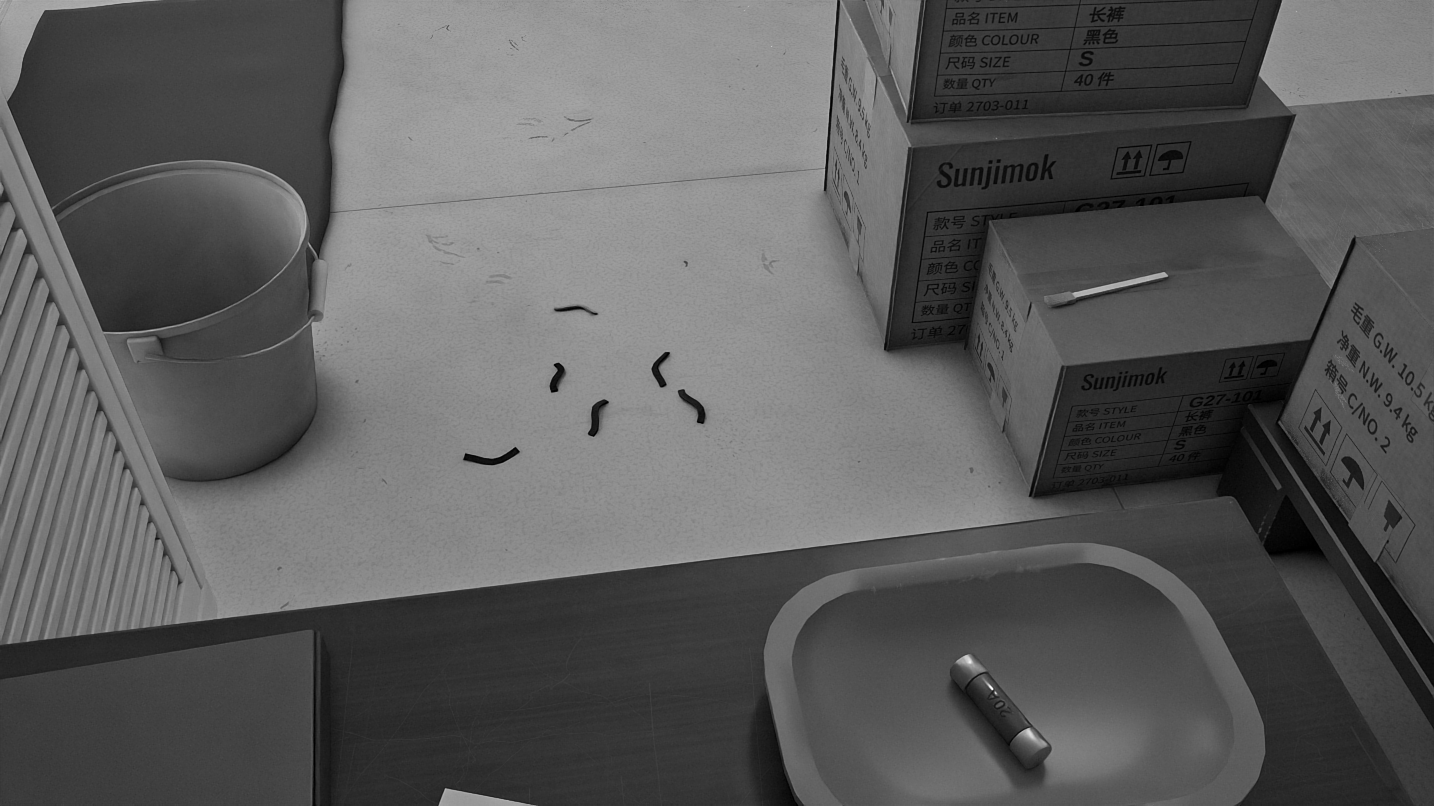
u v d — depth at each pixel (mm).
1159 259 1468
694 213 1868
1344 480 1263
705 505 1471
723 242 1819
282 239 1516
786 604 413
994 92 1463
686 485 1493
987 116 1486
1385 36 2245
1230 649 425
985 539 459
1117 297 1420
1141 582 421
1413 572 1179
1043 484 1468
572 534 1440
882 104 1548
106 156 1962
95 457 993
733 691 414
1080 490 1486
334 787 389
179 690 395
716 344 1666
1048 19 1404
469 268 1777
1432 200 1716
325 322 1696
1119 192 1536
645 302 1726
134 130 2013
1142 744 395
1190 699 399
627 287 1748
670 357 1648
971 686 401
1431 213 1695
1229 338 1372
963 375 1625
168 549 1143
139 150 1973
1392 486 1190
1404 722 1269
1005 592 424
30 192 918
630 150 1983
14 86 2119
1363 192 1728
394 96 2095
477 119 2046
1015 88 1461
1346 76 2147
